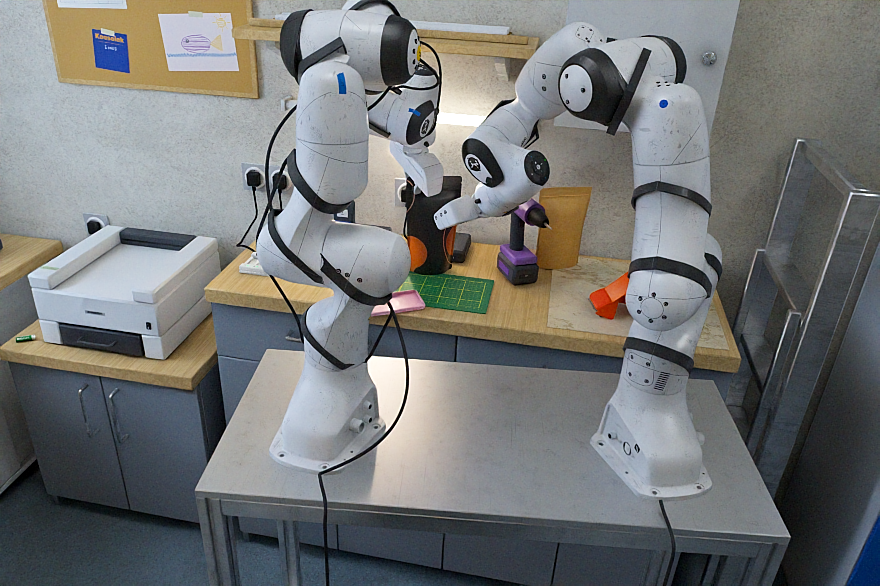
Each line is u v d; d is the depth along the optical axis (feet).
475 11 5.616
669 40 3.505
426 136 5.072
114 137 6.775
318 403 3.850
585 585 6.244
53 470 6.947
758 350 5.950
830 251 4.489
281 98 6.266
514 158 4.456
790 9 5.180
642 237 3.456
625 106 3.273
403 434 4.112
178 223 7.082
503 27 5.437
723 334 5.133
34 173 7.145
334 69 3.241
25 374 6.403
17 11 6.373
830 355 6.368
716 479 3.872
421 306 5.278
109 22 6.210
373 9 3.638
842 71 5.299
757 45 5.332
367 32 3.344
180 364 6.127
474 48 5.110
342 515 3.669
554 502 3.671
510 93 5.857
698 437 3.903
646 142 3.304
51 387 6.414
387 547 6.515
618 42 3.388
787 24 5.228
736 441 4.170
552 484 3.789
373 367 4.715
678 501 3.711
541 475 3.849
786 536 3.522
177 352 6.292
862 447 5.609
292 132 6.394
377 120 4.700
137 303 5.925
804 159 5.434
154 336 6.061
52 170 7.086
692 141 3.237
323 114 3.247
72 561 6.661
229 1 5.920
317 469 3.781
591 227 6.255
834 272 4.536
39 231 7.471
